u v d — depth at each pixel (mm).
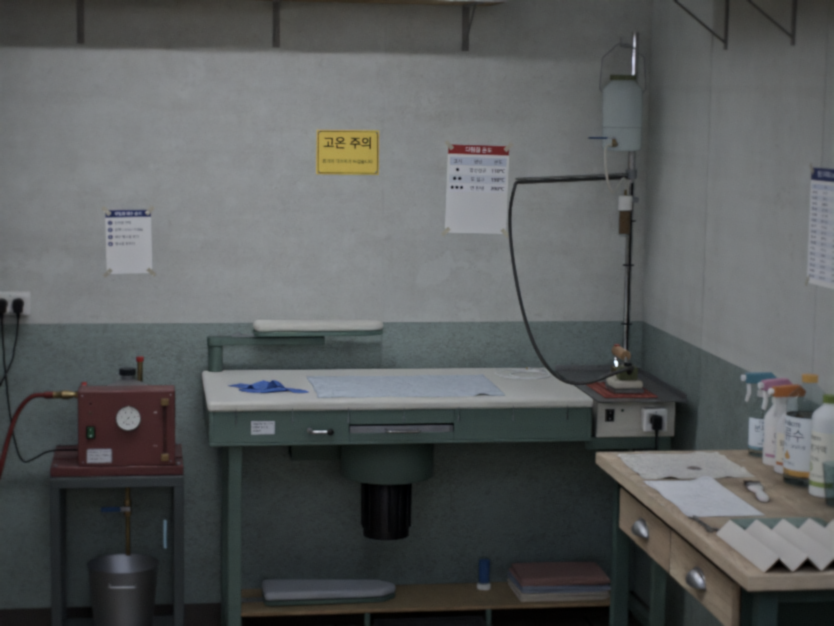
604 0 5844
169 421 5424
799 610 3699
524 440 5322
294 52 5713
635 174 5832
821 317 4405
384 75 5769
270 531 5906
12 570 5792
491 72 5818
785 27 4647
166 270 5741
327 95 5747
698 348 5394
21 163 5628
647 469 4417
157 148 5686
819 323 4418
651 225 5894
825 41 4372
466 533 6010
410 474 5470
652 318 5886
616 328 5996
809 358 4486
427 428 5273
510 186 5877
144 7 5623
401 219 5836
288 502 5902
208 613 5906
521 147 5866
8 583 5796
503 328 5937
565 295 5954
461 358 5928
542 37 5829
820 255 4408
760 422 4569
